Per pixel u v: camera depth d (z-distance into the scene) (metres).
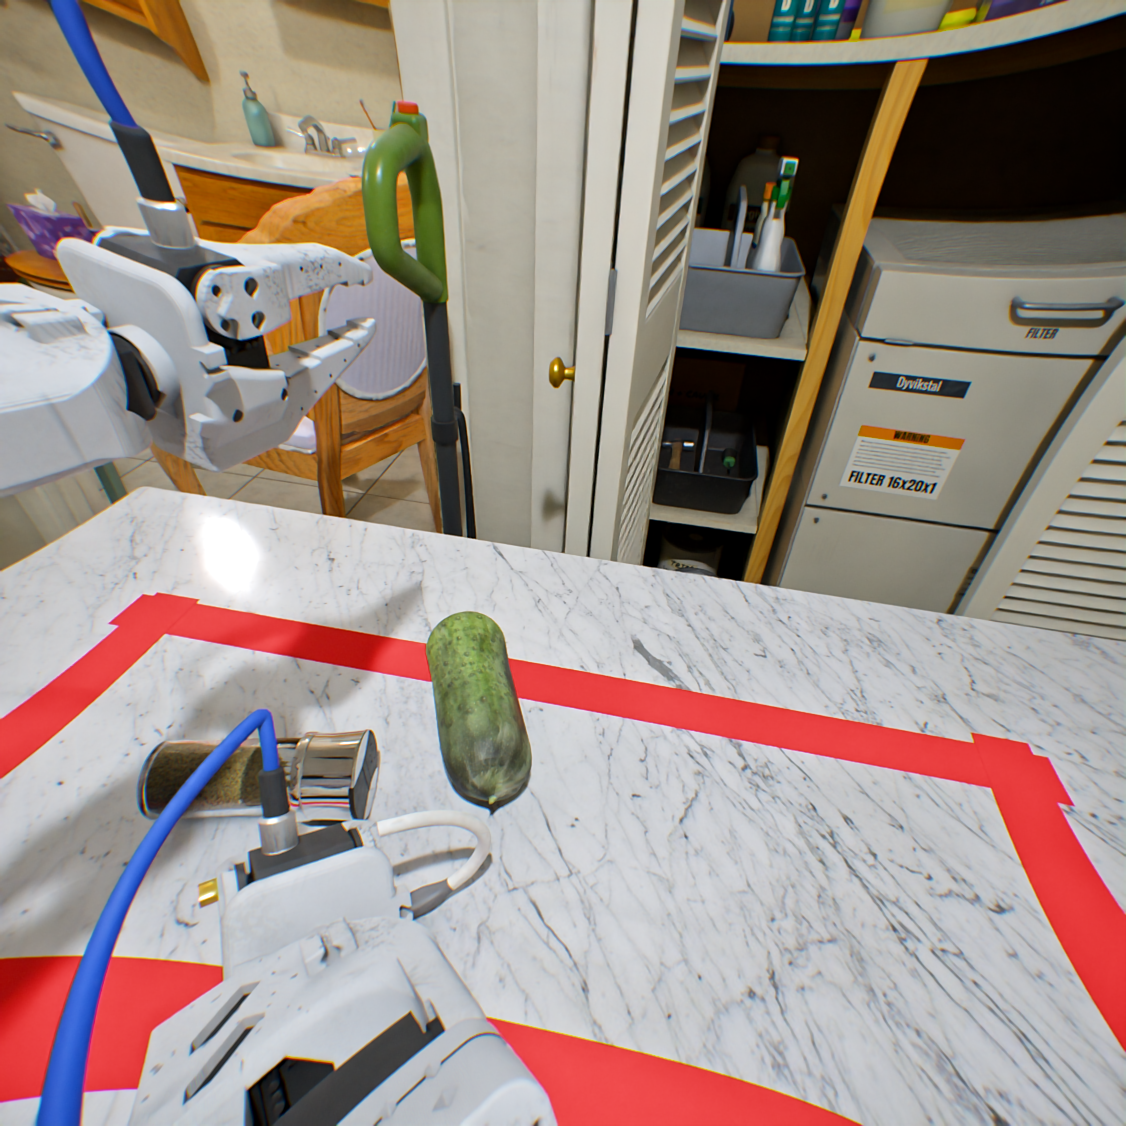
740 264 1.421
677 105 0.651
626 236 0.612
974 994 0.337
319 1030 0.160
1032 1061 0.323
